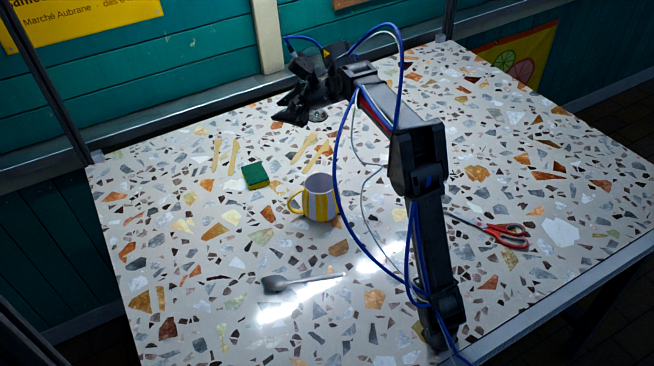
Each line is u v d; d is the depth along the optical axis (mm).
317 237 1143
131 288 1060
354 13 1703
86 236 1697
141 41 1395
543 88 2581
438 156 769
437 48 1759
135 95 1488
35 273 1687
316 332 966
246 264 1094
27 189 1477
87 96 1416
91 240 1732
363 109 872
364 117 1475
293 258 1101
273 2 1496
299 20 1610
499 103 1500
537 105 1484
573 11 2289
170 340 967
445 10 1724
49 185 1505
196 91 1584
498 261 1073
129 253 1131
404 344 941
